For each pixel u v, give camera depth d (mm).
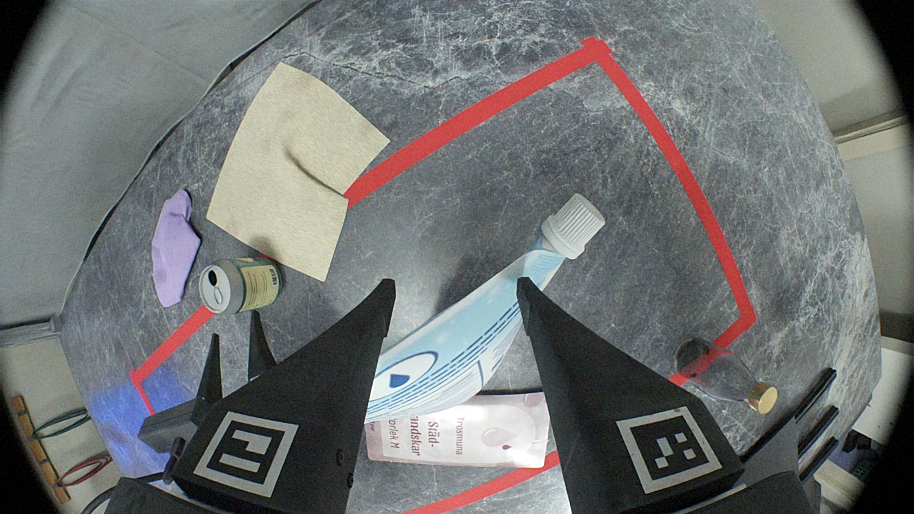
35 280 382
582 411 64
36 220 311
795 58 583
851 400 342
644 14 391
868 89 368
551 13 405
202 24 338
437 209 422
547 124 409
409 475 430
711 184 388
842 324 353
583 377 74
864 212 520
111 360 495
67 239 424
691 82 387
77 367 520
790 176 369
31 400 559
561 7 404
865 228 533
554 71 407
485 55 415
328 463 56
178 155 463
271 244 442
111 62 255
